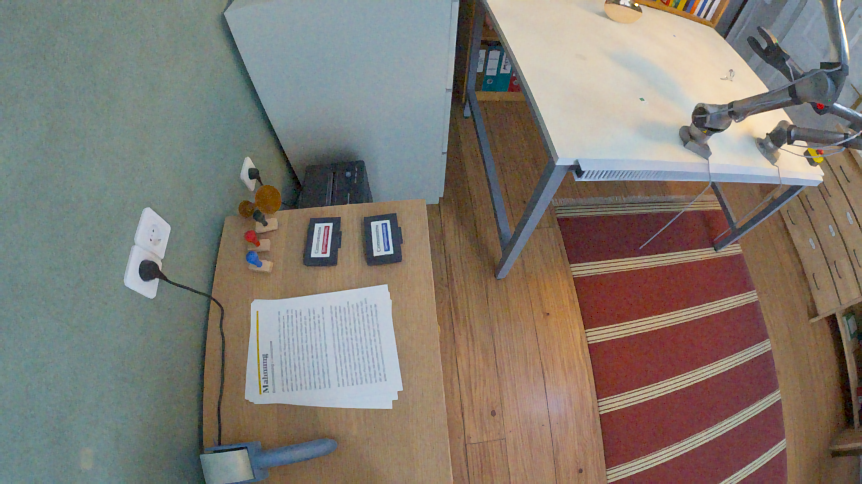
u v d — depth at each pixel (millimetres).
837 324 1265
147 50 426
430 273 683
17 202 200
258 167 991
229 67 760
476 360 1288
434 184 1462
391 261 683
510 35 930
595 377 1242
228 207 795
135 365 402
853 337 1039
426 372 595
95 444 267
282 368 584
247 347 602
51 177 256
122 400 351
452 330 1341
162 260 517
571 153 706
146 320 451
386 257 681
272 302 643
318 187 1111
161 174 517
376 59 871
